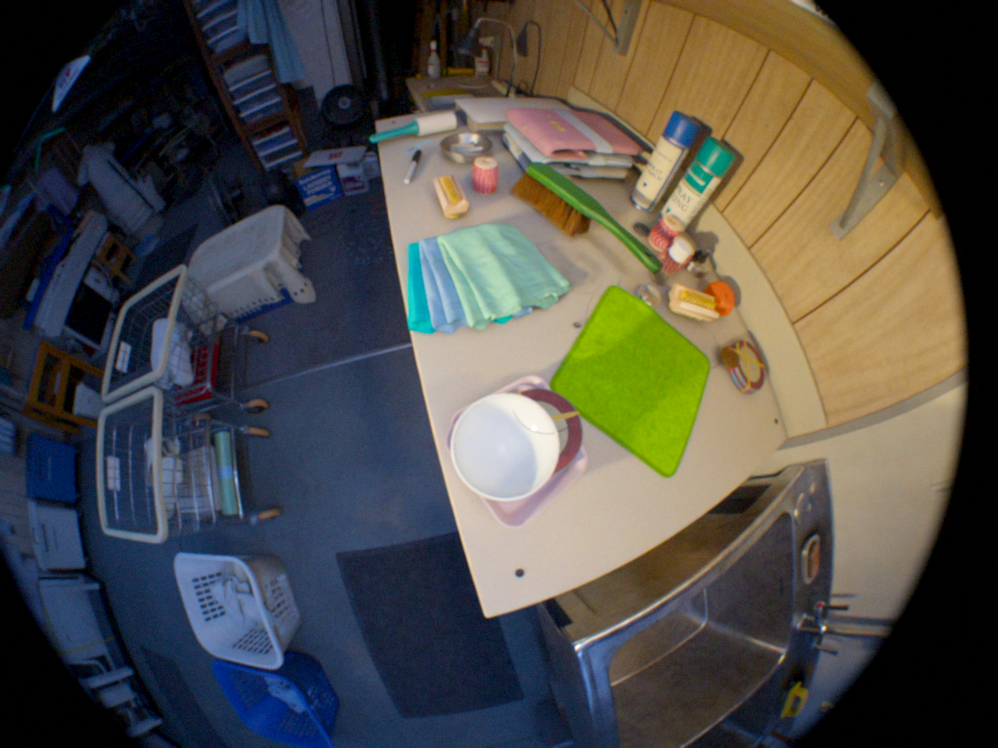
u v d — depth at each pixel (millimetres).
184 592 588
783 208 257
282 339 1347
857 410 173
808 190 189
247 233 1155
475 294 378
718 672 226
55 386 720
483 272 392
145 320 1397
